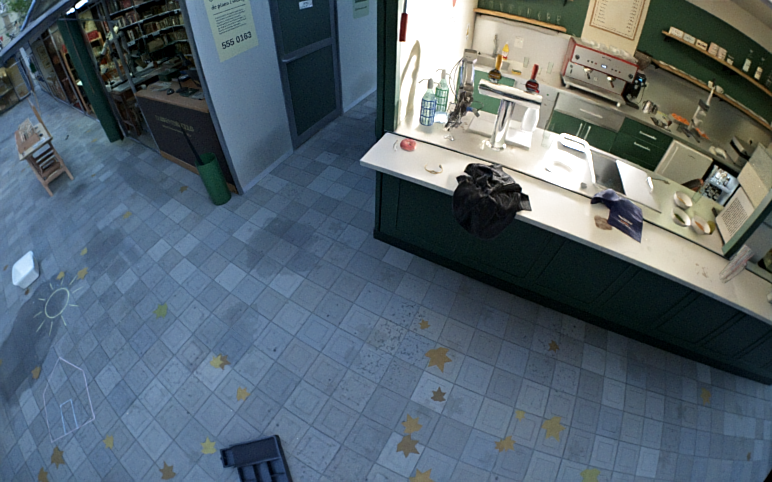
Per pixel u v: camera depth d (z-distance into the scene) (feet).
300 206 8.488
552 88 7.884
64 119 16.769
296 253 7.272
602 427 3.637
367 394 4.813
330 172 9.590
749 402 2.307
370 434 4.267
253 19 6.734
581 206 3.725
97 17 14.282
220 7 5.750
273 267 6.975
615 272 4.260
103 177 10.206
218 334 5.687
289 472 3.734
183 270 6.892
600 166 5.108
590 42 6.755
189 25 5.309
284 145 9.931
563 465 3.331
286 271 6.888
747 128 4.953
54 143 13.673
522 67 9.146
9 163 12.747
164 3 18.364
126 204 8.857
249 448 3.883
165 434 4.014
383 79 4.614
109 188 9.610
